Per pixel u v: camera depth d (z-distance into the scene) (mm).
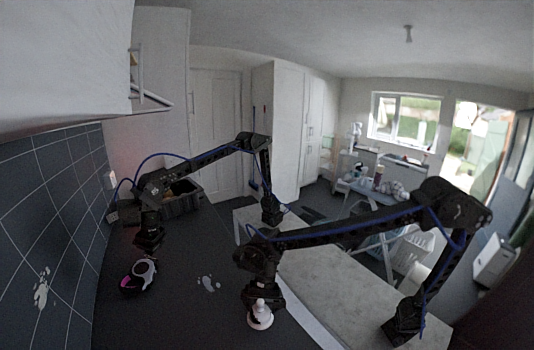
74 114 99
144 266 463
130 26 270
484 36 400
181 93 941
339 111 3702
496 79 758
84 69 107
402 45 1186
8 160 118
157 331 284
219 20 1187
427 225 179
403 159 2318
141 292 376
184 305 384
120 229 661
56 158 307
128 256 519
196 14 1030
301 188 3255
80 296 242
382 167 1061
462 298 678
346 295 479
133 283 412
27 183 174
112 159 811
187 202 849
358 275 557
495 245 649
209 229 754
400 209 219
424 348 201
